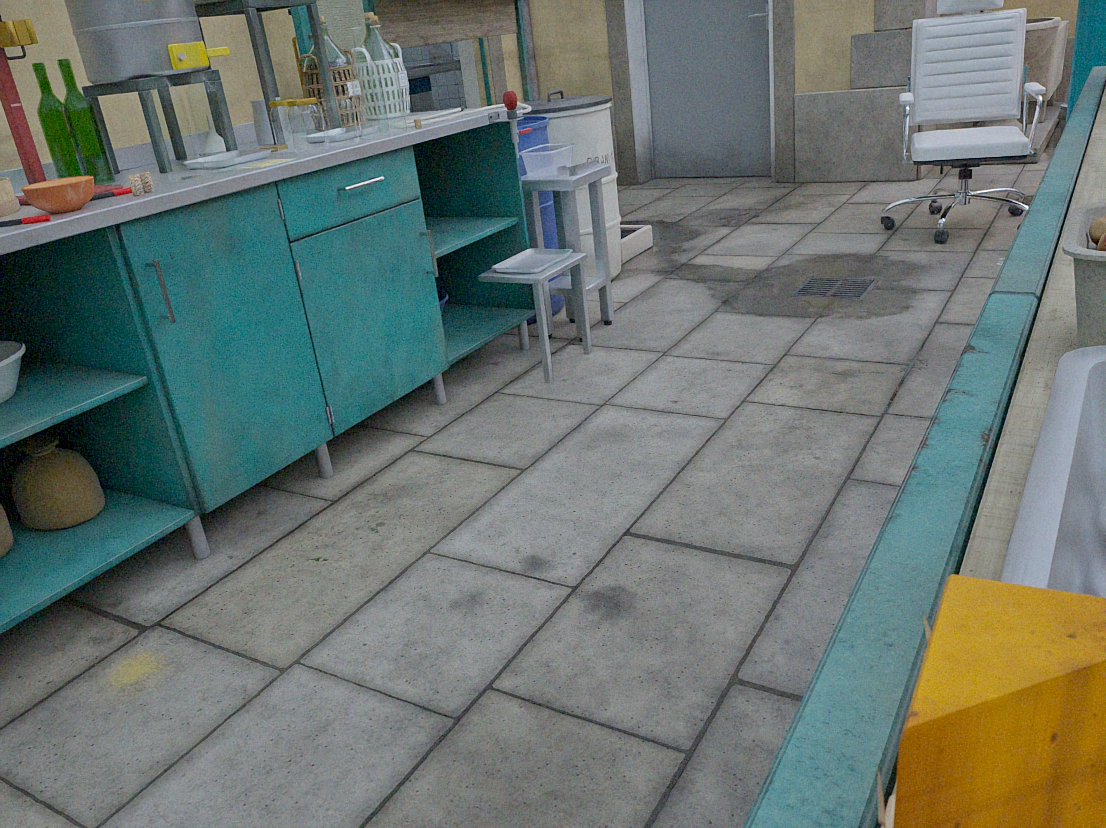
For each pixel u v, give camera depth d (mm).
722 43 5945
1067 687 104
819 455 2384
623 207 5735
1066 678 104
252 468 2292
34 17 3569
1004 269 634
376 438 2821
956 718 101
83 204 1886
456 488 2448
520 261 3158
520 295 3393
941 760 103
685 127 6301
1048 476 296
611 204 4047
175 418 2092
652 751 1499
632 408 2807
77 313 2092
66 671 1887
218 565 2216
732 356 3119
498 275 3020
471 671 1740
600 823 1377
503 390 3071
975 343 514
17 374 2013
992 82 4220
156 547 2336
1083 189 827
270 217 2250
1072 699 105
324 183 2390
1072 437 318
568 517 2237
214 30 4276
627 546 2084
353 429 2908
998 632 112
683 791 1415
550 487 2392
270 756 1589
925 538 341
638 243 4558
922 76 4318
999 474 379
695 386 2911
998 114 4260
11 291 2205
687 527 2130
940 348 2970
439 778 1497
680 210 5452
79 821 1499
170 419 2090
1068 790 112
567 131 3822
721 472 2360
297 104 2346
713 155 6278
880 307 3412
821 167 5705
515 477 2468
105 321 2045
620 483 2368
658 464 2442
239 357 2217
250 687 1771
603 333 3503
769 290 3768
